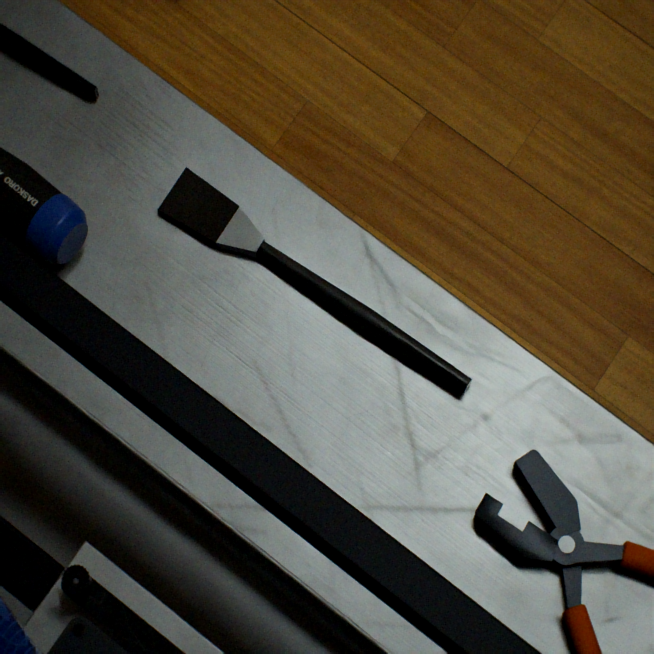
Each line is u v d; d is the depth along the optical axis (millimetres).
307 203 958
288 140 1951
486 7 2000
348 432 922
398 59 1980
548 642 892
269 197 959
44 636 756
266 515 909
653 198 1936
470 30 1992
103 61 981
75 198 958
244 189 960
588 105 1967
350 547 772
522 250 1917
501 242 1919
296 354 934
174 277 946
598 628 894
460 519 910
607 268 1912
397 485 914
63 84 977
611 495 914
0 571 768
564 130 1958
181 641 756
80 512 906
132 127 970
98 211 956
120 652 728
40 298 804
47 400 920
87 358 797
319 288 935
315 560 903
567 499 902
